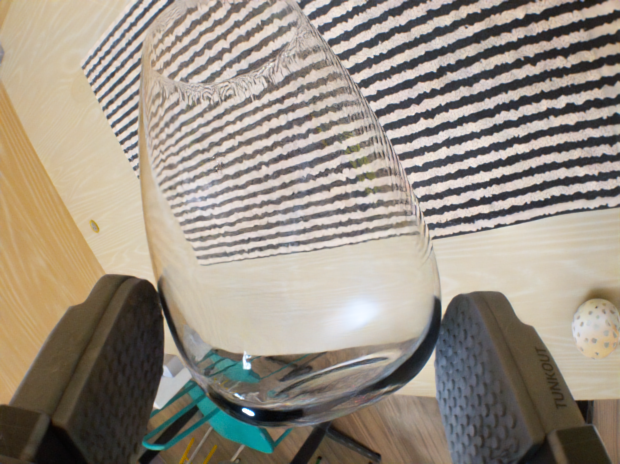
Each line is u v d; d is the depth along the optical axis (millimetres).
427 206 362
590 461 56
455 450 95
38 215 728
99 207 692
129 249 707
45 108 636
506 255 348
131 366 91
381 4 292
